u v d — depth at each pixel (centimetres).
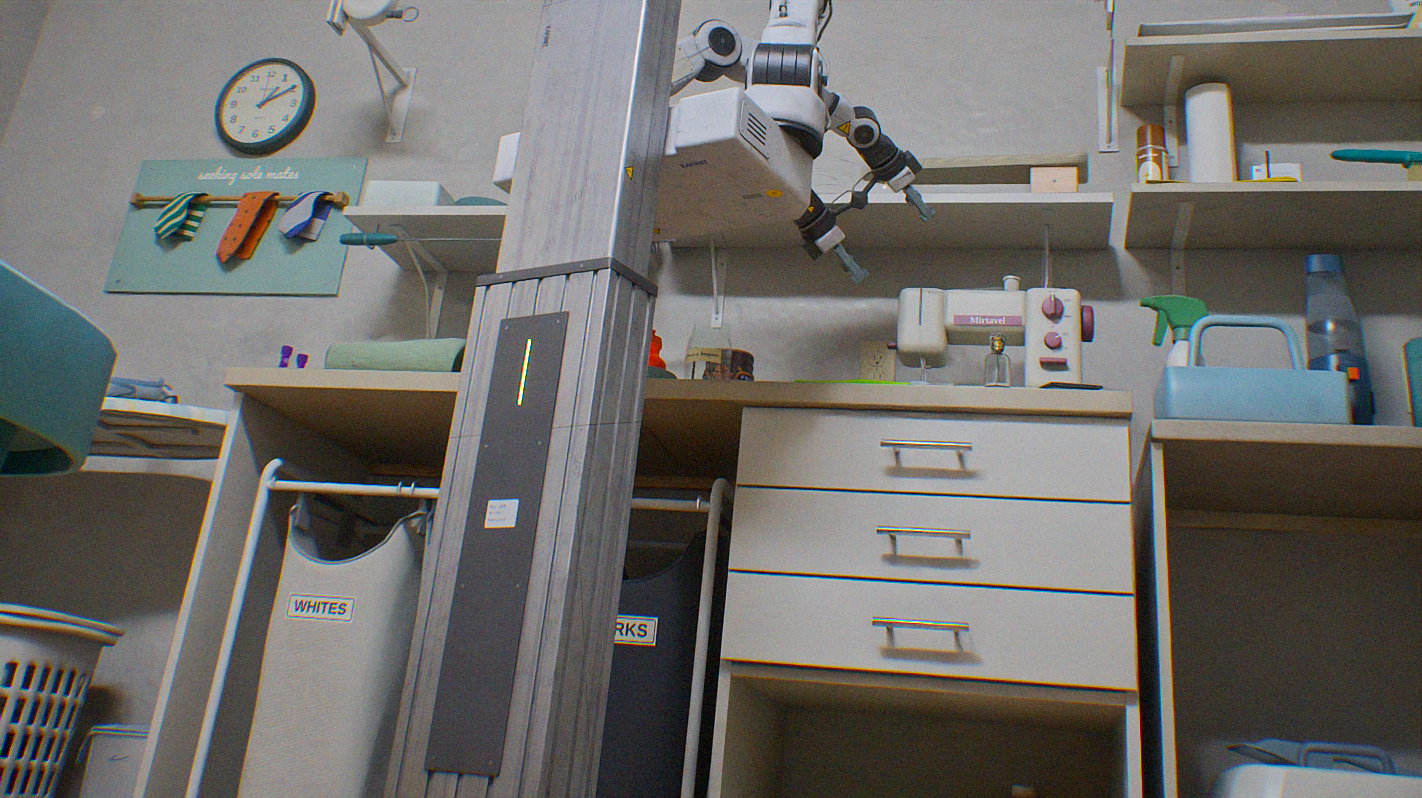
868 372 263.9
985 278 267.6
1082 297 261.8
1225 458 206.8
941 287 268.8
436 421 239.5
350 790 212.2
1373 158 236.7
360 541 257.4
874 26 298.1
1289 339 211.5
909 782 230.3
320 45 329.1
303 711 216.8
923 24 295.7
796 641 194.1
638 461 252.9
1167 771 183.4
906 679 190.7
